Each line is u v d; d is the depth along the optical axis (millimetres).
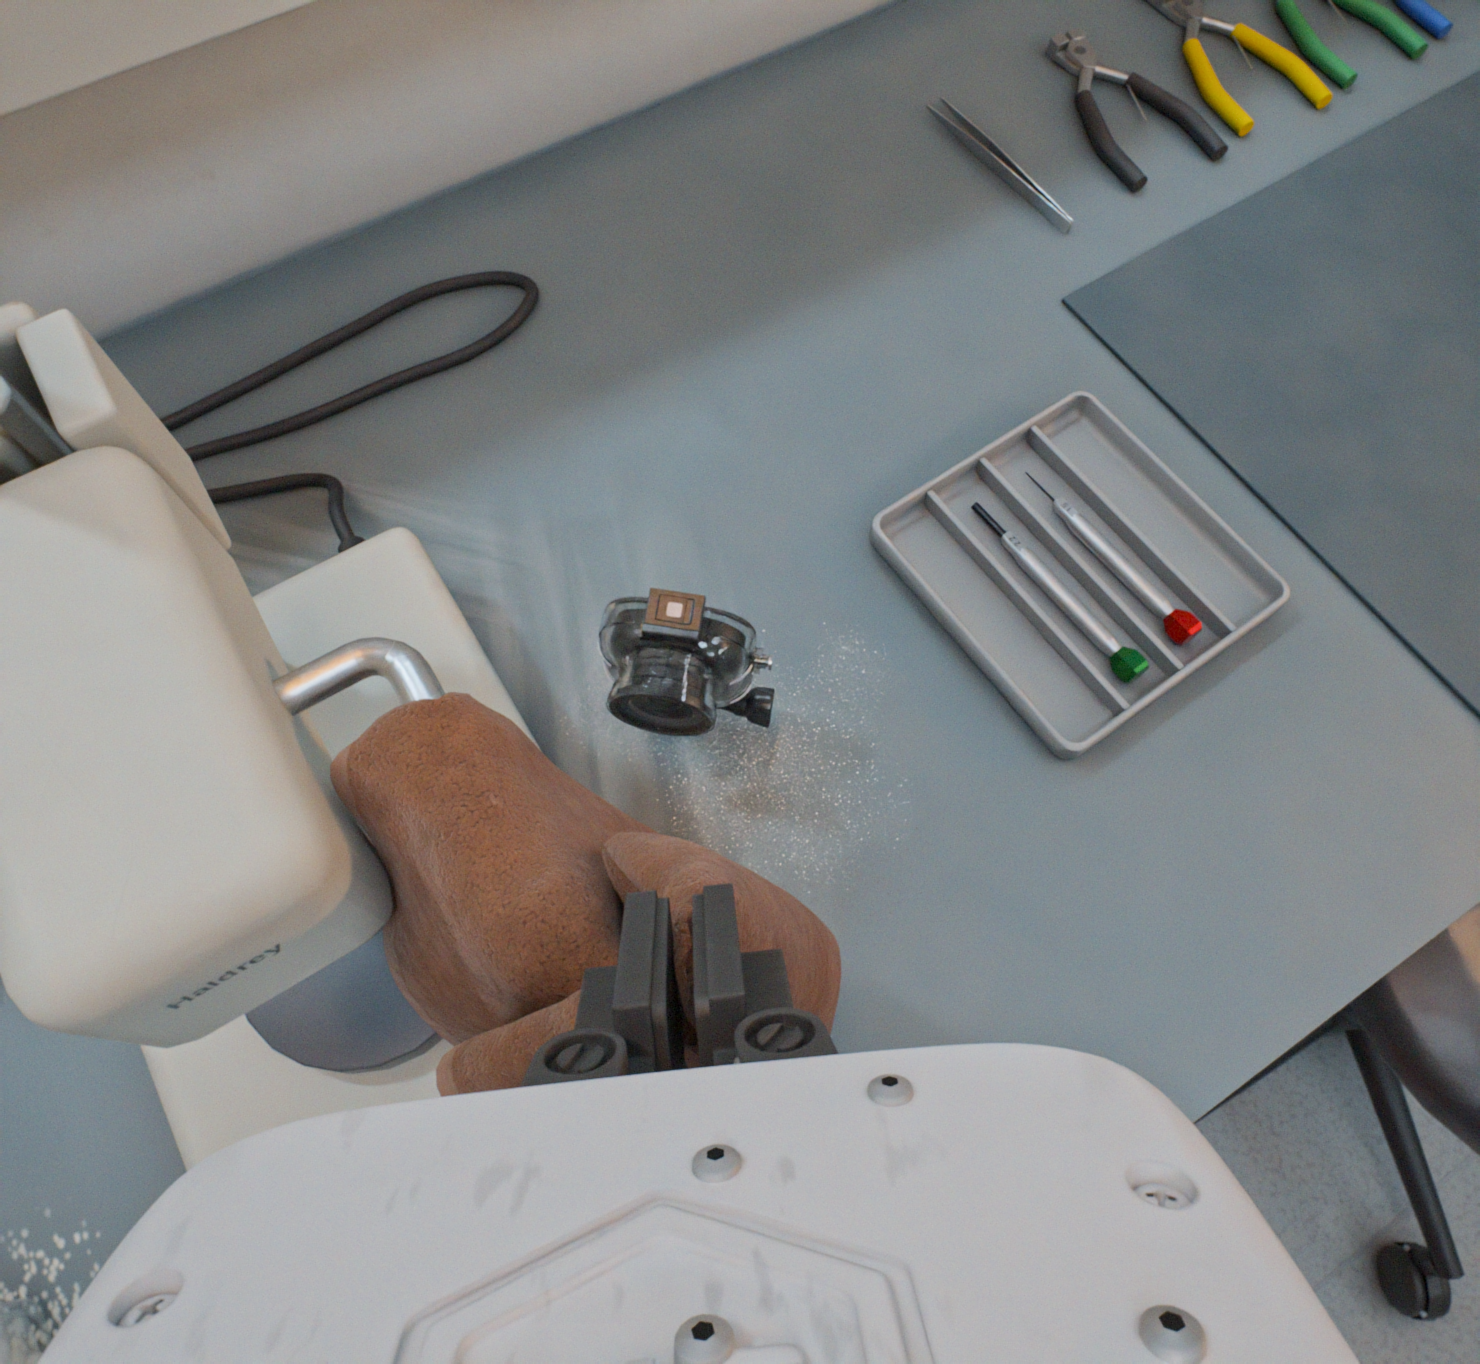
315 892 214
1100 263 553
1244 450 501
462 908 226
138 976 201
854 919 412
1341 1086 1112
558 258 553
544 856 228
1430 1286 983
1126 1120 96
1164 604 455
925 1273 79
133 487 243
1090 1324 74
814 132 593
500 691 400
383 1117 103
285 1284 84
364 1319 79
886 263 553
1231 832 428
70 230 490
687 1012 170
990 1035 395
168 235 517
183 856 205
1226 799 433
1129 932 411
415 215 565
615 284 546
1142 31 629
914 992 401
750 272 550
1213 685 454
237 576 284
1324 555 478
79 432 248
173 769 212
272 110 497
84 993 198
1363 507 488
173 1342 80
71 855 205
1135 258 551
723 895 175
